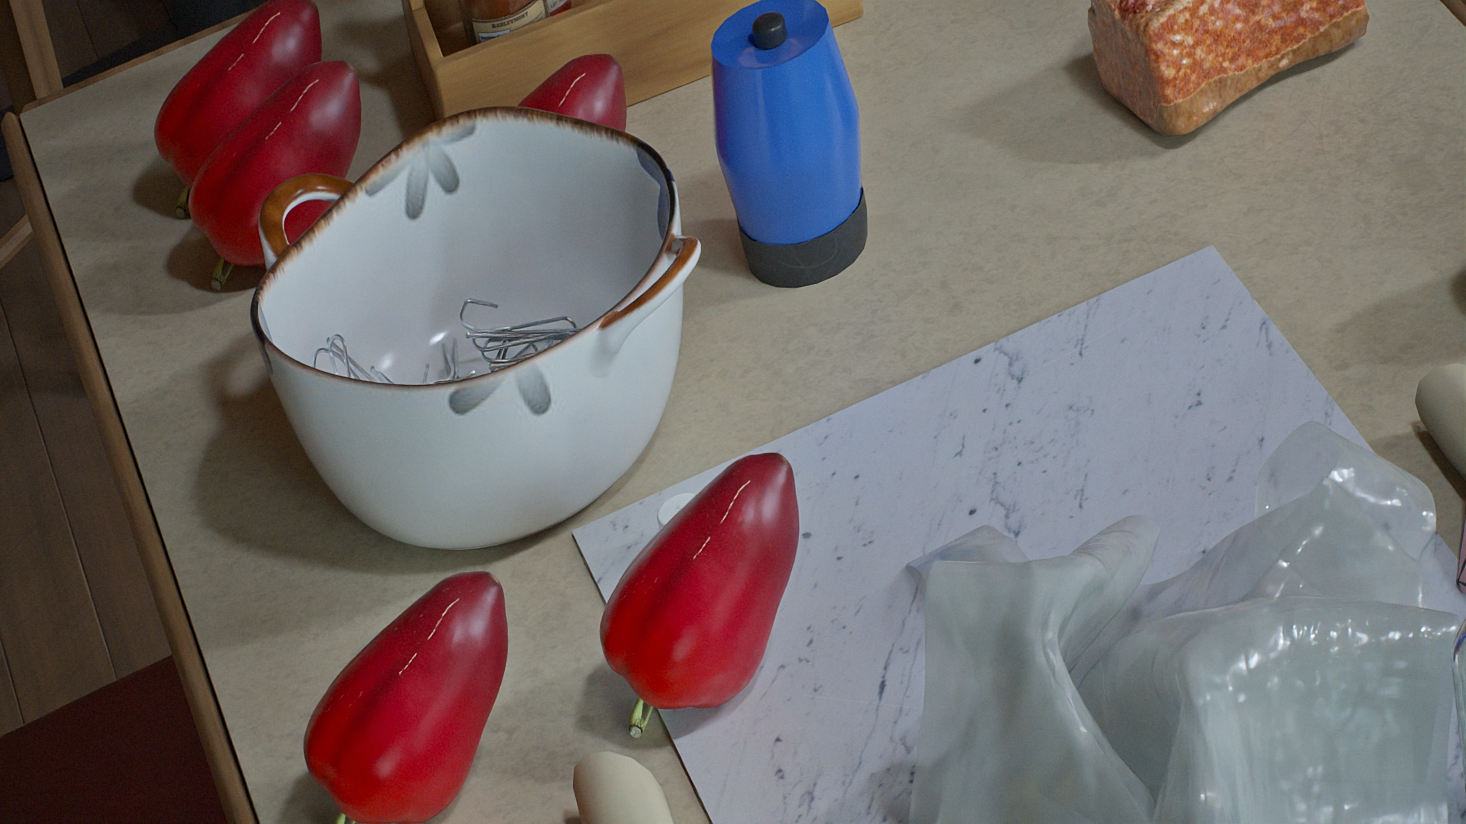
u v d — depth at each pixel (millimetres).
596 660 2062
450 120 2262
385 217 2264
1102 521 2049
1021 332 2184
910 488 2105
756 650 1989
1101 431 2104
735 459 2157
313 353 2226
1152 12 2274
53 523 3815
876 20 2459
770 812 1942
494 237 2277
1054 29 2407
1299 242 2193
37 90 3807
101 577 3734
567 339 2084
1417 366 2090
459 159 2269
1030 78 2373
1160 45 2265
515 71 2423
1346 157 2242
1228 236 2212
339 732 1968
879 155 2349
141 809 2604
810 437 2157
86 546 3776
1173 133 2278
